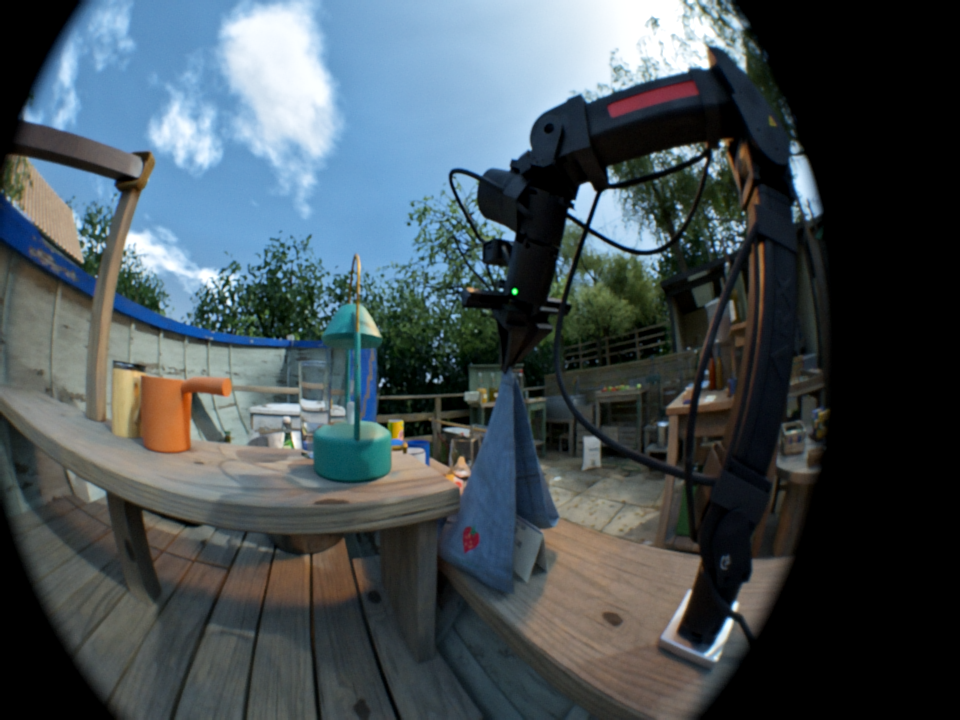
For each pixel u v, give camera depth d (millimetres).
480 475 317
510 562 227
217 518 193
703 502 77
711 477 68
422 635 262
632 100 122
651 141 129
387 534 426
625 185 186
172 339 1284
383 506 260
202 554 399
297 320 14824
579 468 2803
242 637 229
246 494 225
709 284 2977
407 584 313
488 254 340
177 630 158
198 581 306
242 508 207
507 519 252
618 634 99
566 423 4219
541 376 7931
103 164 207
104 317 283
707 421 606
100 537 187
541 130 205
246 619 274
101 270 276
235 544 500
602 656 87
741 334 424
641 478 1847
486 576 248
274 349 2793
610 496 1798
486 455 319
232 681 134
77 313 395
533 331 285
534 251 241
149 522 391
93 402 240
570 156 191
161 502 166
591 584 187
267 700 131
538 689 145
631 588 143
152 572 208
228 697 103
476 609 235
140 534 214
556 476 2764
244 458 353
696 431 668
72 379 345
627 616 112
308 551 551
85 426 185
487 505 284
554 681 99
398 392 5704
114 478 137
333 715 142
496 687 187
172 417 284
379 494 275
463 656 268
